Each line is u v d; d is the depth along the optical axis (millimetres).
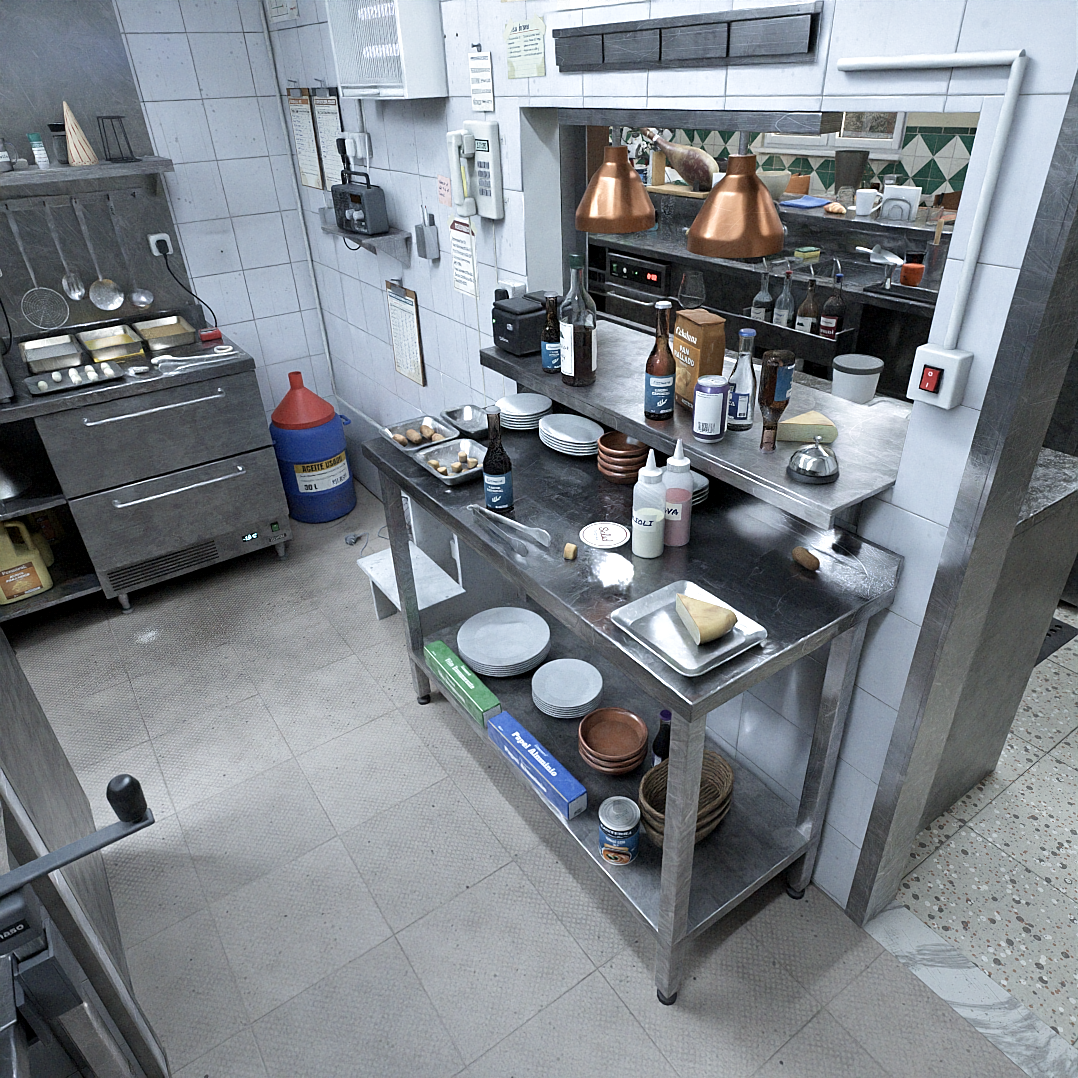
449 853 1946
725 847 1676
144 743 2315
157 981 1702
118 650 2702
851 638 1396
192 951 1757
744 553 1460
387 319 2830
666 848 1380
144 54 2702
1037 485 1599
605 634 1268
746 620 1256
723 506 1617
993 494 1177
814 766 1591
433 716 2361
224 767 2221
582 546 1503
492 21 1779
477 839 1978
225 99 2889
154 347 2782
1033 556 1592
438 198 2240
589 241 4144
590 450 1809
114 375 2529
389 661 2592
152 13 2670
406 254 2507
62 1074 1339
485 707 1985
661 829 1622
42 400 2386
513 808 2056
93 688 2536
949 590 1276
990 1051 1523
